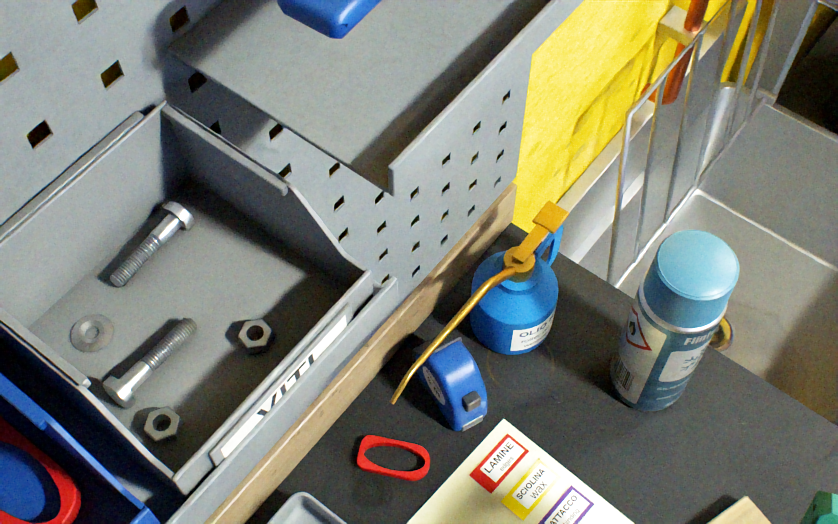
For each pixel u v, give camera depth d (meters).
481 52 0.419
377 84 0.411
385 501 0.843
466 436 0.871
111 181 0.432
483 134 0.794
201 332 0.439
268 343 0.431
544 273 0.863
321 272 0.453
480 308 0.866
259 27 0.428
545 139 0.986
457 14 0.431
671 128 1.344
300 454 0.850
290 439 0.810
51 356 0.373
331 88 0.411
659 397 0.851
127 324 0.441
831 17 2.174
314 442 0.863
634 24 1.017
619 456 0.859
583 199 1.161
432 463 0.859
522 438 0.868
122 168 0.434
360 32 0.426
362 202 0.678
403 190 0.724
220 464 0.397
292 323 0.440
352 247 0.706
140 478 0.411
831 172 1.402
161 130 0.441
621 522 0.829
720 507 0.836
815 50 1.943
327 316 0.412
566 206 1.146
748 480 0.847
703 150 1.256
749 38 1.181
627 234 1.409
